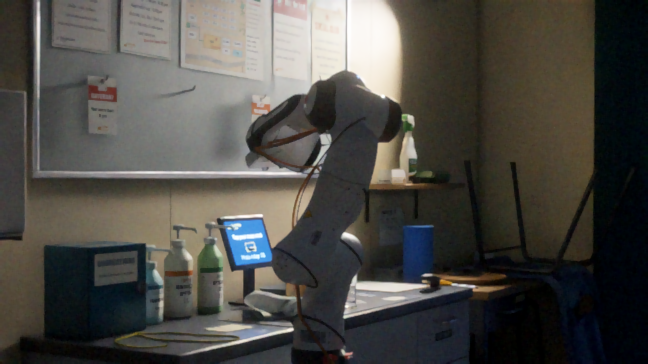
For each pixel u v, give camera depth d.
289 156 2.556
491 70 4.878
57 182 2.596
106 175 2.721
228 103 3.188
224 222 3.092
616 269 4.429
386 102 2.226
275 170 3.414
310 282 2.168
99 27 2.701
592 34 4.626
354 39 3.883
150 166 2.879
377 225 4.051
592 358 4.137
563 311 4.023
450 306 3.468
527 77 4.785
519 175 4.809
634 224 4.442
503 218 4.852
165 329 2.606
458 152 4.714
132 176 2.807
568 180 4.688
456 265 4.705
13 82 2.471
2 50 2.442
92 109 2.646
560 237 4.709
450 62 4.631
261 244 3.212
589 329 4.168
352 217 2.174
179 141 2.987
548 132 4.735
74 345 2.393
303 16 3.551
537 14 4.758
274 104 3.406
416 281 3.841
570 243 4.685
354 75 2.304
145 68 2.858
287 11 3.465
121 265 2.512
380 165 4.069
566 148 4.692
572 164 4.678
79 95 2.642
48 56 2.551
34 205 2.531
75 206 2.650
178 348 2.321
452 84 4.651
